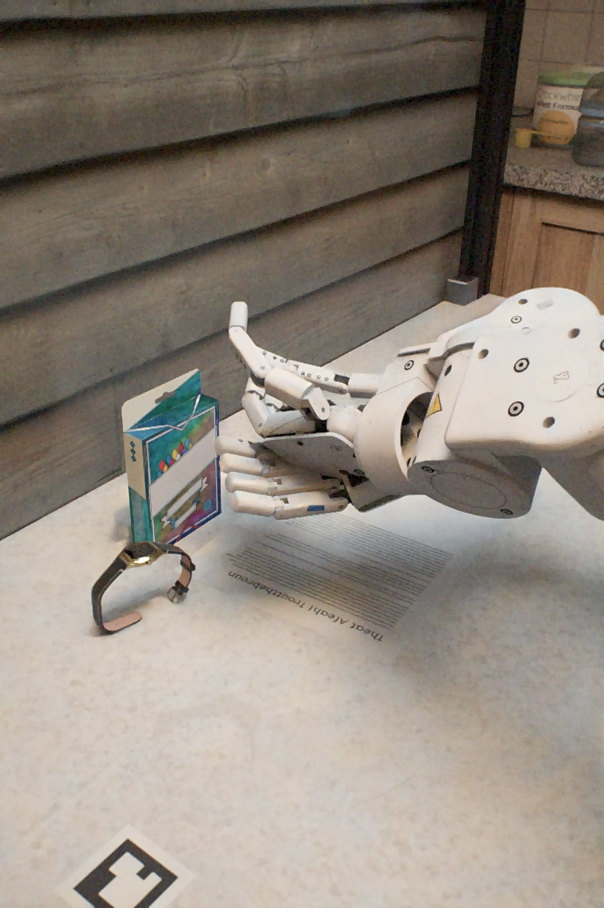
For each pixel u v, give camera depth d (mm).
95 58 715
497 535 818
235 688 640
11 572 753
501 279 1673
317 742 598
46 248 735
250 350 618
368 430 568
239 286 957
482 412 474
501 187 1322
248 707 624
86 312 793
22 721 608
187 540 800
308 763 582
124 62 740
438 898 500
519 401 461
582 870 517
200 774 572
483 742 601
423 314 1319
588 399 433
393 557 784
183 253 870
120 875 508
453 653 678
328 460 629
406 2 1043
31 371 763
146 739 597
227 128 865
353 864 518
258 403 680
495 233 1355
